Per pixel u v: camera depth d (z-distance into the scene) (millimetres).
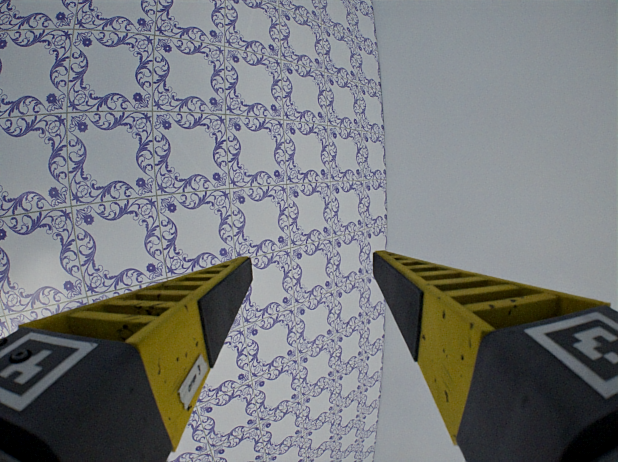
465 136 370
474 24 318
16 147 151
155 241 240
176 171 247
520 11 267
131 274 227
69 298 190
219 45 257
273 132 315
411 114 423
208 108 260
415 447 499
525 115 304
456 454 431
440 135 397
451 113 377
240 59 275
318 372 406
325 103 366
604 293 256
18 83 142
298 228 354
